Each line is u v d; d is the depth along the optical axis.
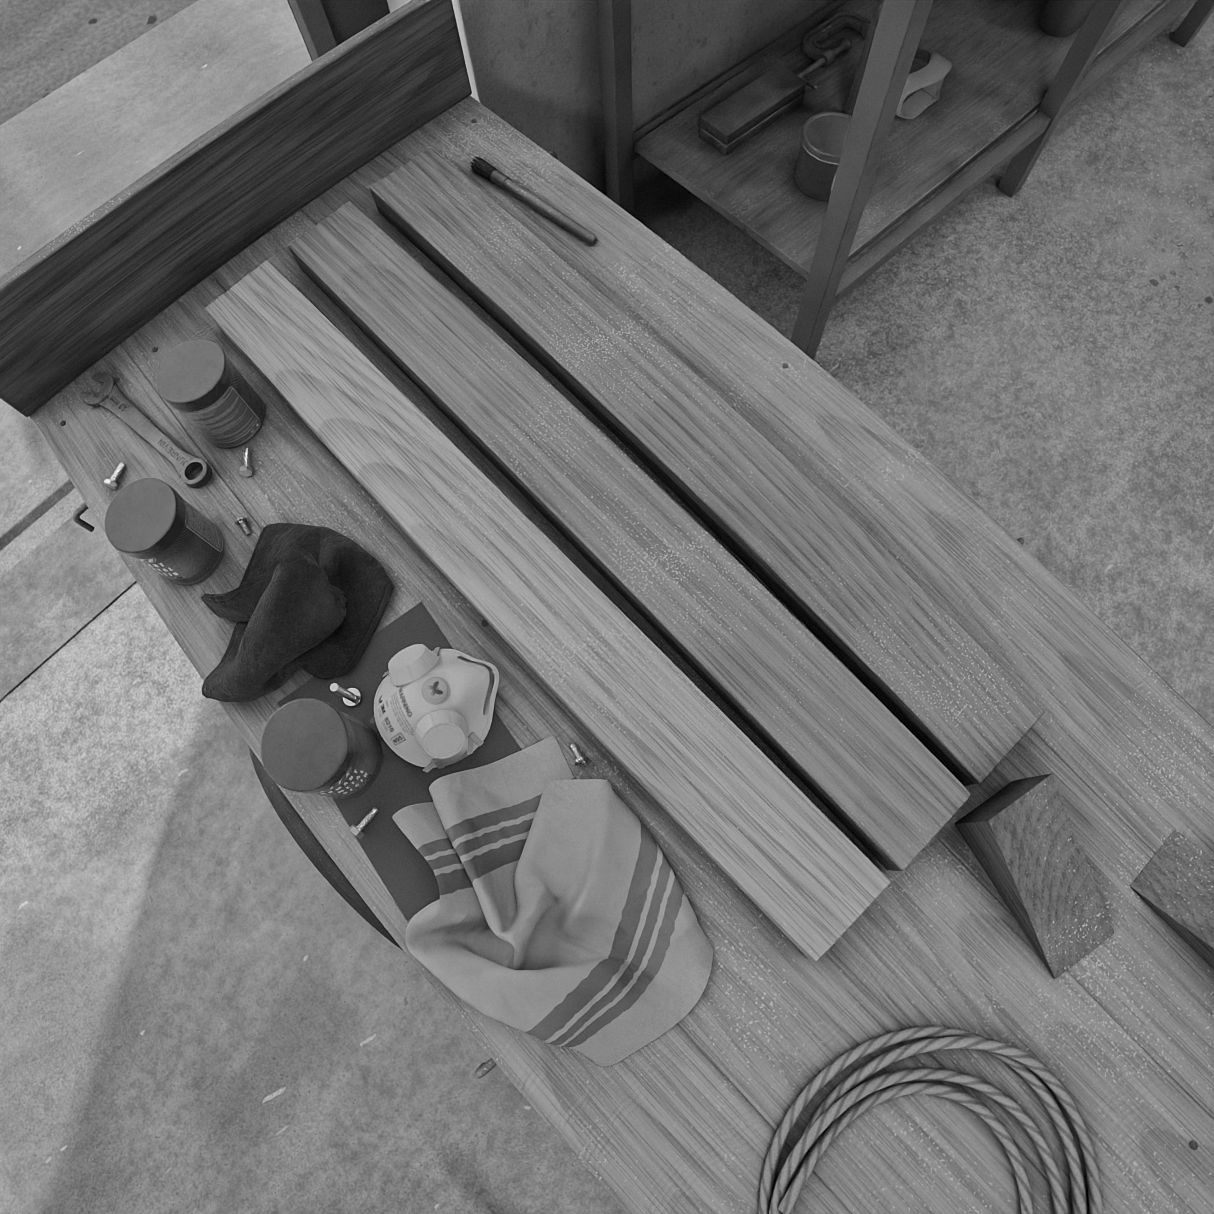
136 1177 1.088
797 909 0.595
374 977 1.167
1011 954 0.610
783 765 0.668
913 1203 0.558
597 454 0.720
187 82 1.799
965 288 1.490
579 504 0.706
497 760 0.682
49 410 0.822
